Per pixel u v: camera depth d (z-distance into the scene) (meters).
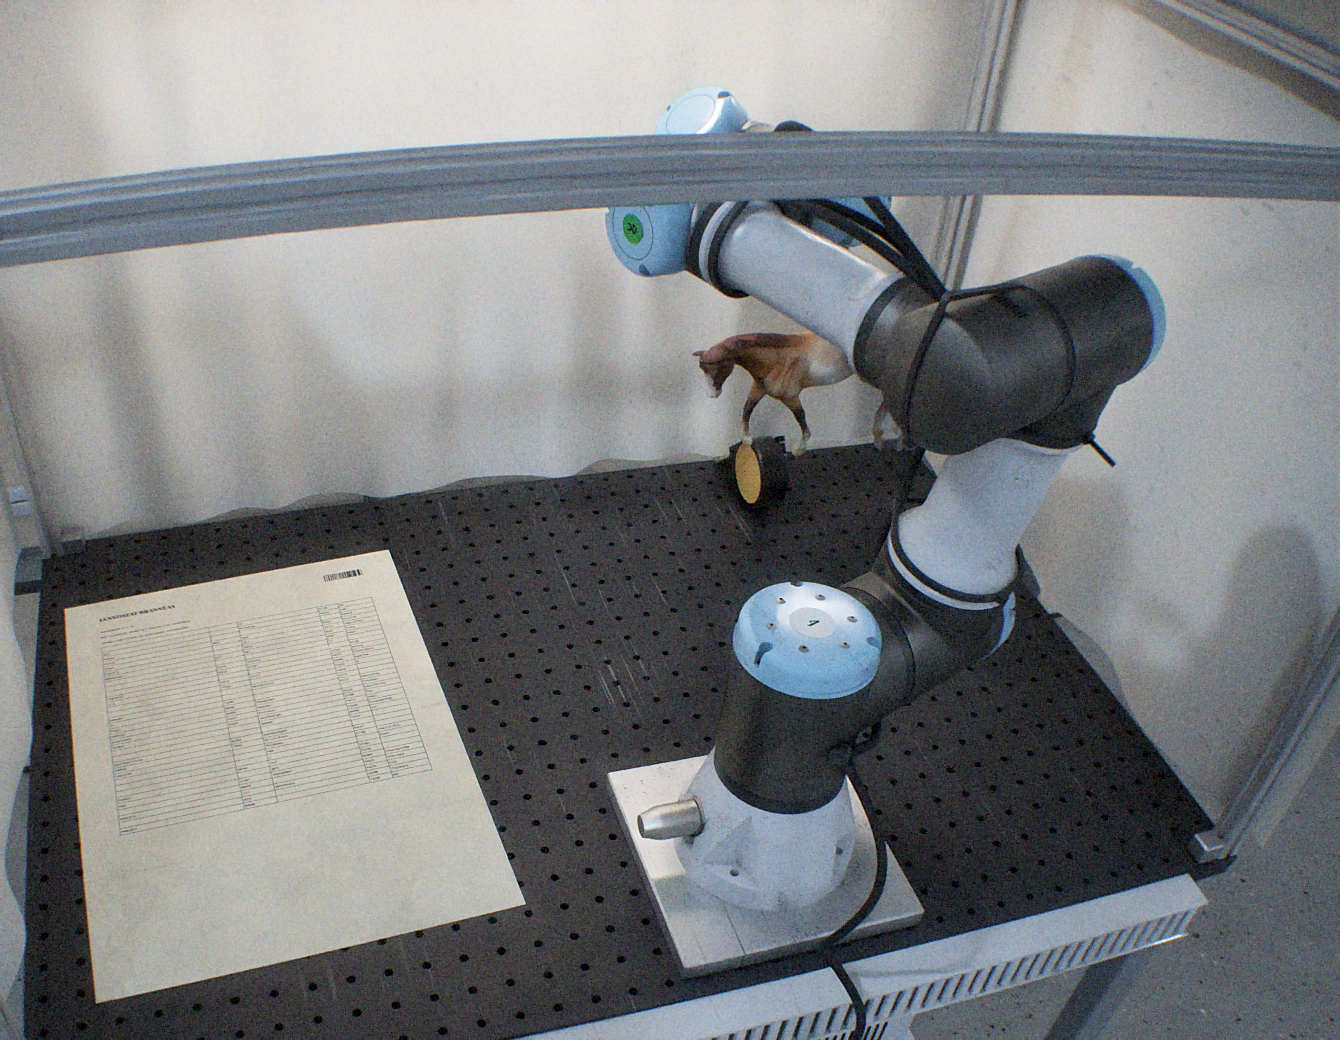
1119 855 0.914
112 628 1.052
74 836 0.884
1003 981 0.870
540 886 0.874
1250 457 0.855
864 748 0.776
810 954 0.850
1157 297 0.640
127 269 0.986
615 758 0.968
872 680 0.751
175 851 0.879
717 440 1.272
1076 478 1.076
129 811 0.904
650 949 0.839
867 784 0.958
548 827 0.914
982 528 0.731
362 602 1.091
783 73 1.025
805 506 1.229
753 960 0.828
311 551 1.141
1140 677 1.018
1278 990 1.823
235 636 1.051
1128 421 0.983
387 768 0.949
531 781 0.946
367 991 0.804
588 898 0.868
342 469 1.193
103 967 0.804
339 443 1.171
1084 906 0.881
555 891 0.871
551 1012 0.799
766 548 1.175
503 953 0.840
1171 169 0.477
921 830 0.930
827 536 1.194
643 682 1.032
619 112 1.018
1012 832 0.927
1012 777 0.970
